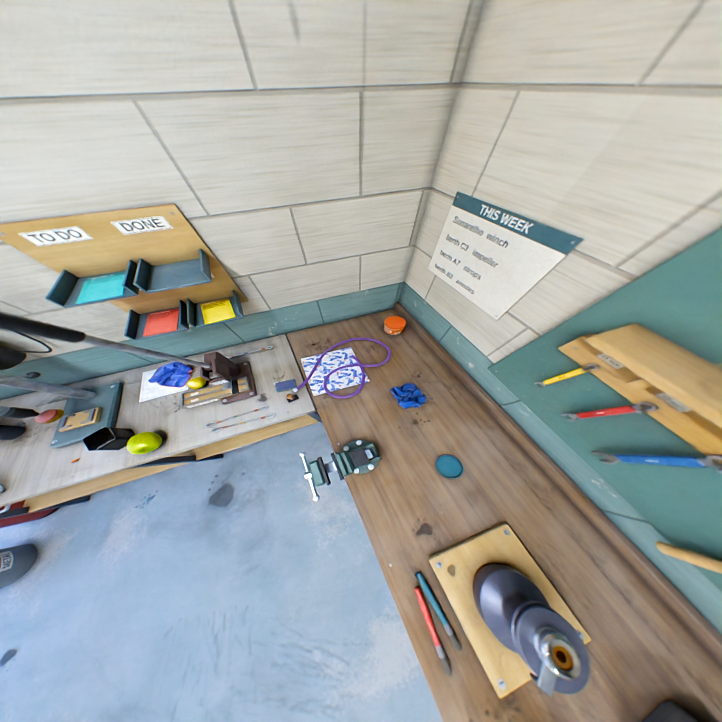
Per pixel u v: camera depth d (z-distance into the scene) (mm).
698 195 293
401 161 596
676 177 302
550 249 469
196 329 934
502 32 394
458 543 630
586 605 557
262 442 1619
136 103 384
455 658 510
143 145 429
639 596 565
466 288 732
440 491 714
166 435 839
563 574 592
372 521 668
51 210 471
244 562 1219
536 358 591
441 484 726
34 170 415
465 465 760
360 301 1119
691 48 257
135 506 1387
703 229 300
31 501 1178
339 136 508
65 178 436
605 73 317
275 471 1498
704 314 317
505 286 600
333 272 883
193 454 1313
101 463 781
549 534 644
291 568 1201
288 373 1007
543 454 727
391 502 697
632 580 583
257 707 938
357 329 1175
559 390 571
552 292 504
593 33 311
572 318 472
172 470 1511
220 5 329
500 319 666
